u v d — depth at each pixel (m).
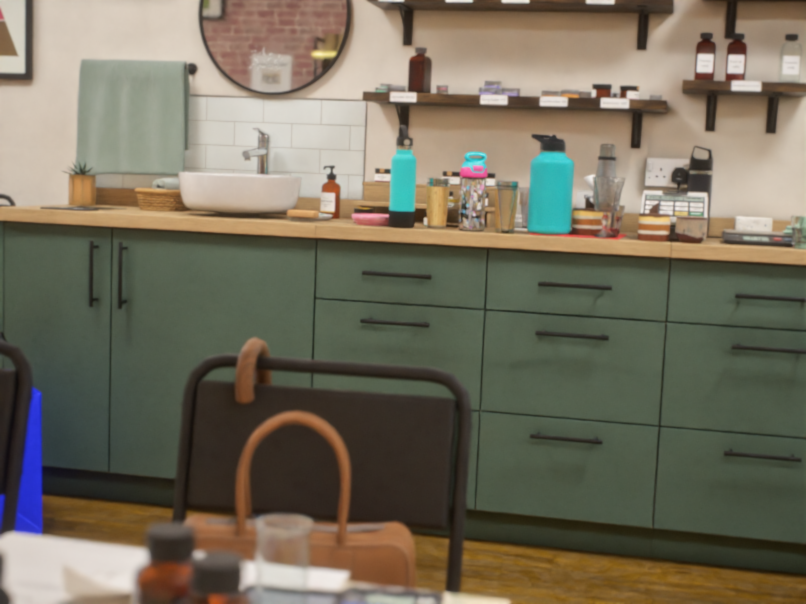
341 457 1.380
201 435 1.590
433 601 0.902
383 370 1.566
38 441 3.358
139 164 4.010
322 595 0.934
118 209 3.862
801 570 3.346
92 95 4.029
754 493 3.286
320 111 3.959
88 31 4.109
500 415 3.419
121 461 3.692
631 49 3.724
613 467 3.363
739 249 3.211
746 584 3.239
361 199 3.958
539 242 3.325
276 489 1.568
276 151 4.005
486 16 3.811
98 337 3.667
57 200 4.198
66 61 4.138
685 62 3.693
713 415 3.289
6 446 1.610
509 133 3.832
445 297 3.419
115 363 3.663
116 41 4.091
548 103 3.596
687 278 3.267
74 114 4.151
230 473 1.579
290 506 1.563
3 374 1.616
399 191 3.421
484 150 3.855
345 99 3.936
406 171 3.415
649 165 3.708
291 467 1.567
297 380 3.541
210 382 1.598
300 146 3.986
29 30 4.132
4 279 3.717
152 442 3.663
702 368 3.283
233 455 1.581
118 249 3.624
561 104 3.588
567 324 3.351
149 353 3.636
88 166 4.051
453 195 3.752
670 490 3.335
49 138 4.181
